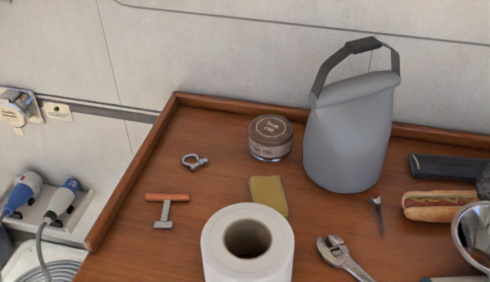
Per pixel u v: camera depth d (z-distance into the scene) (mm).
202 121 1138
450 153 1048
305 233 883
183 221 906
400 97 1041
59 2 1092
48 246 1859
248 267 708
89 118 1331
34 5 1114
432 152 1051
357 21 942
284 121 1043
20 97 1315
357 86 848
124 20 1081
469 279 742
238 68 1094
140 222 904
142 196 955
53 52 1198
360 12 928
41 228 1392
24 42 1199
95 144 1400
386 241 868
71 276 1763
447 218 876
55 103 1319
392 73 881
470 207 796
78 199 1546
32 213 1502
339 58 798
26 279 1759
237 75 1108
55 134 1414
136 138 1339
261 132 1015
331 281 806
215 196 954
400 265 829
